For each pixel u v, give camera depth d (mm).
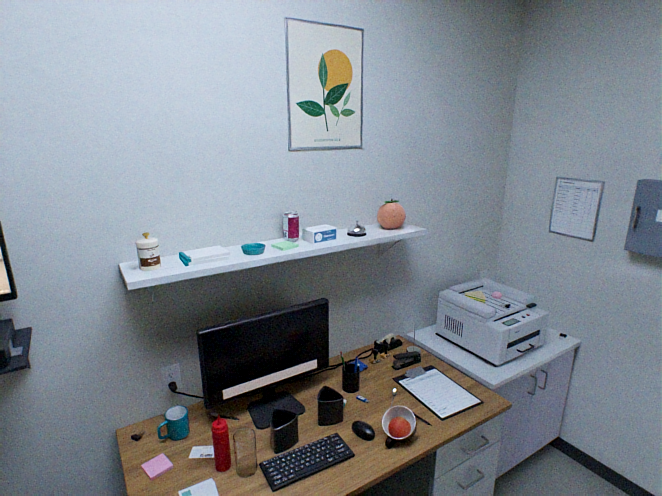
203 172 1506
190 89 1416
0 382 1320
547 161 2217
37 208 1265
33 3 1146
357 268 1999
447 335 2193
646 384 1969
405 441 1448
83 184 1315
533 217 2335
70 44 1212
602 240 2042
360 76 1750
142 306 1502
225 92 1480
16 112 1183
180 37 1362
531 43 2190
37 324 1338
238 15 1441
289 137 1645
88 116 1279
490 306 2009
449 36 1963
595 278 2098
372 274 2059
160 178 1433
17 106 1181
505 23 2140
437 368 1934
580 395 2257
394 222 1837
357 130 1806
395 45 1814
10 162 1203
